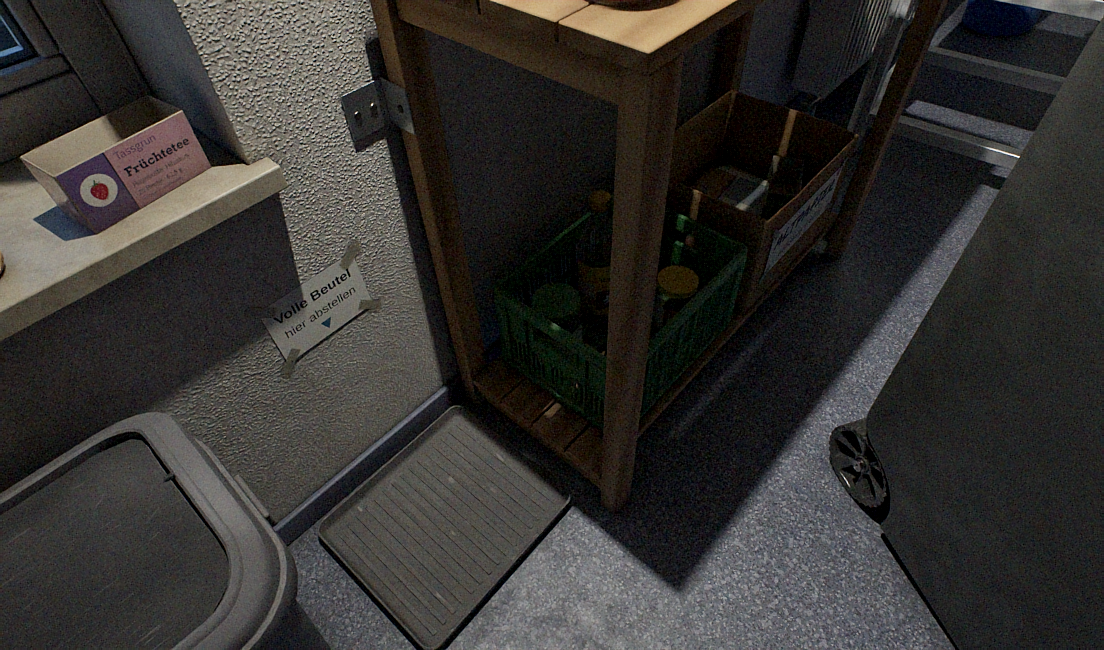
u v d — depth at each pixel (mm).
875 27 1689
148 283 668
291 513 1030
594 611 965
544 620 959
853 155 1727
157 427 615
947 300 733
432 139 803
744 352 1289
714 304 1100
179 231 635
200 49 595
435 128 797
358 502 1096
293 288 815
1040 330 618
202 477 591
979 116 1840
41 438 663
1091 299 559
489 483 1112
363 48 722
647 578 994
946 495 824
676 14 506
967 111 1861
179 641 533
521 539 1041
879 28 1714
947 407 775
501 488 1102
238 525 569
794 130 1316
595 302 1143
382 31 697
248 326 791
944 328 743
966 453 766
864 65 2074
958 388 748
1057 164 554
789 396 1212
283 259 781
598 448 1049
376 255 897
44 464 679
